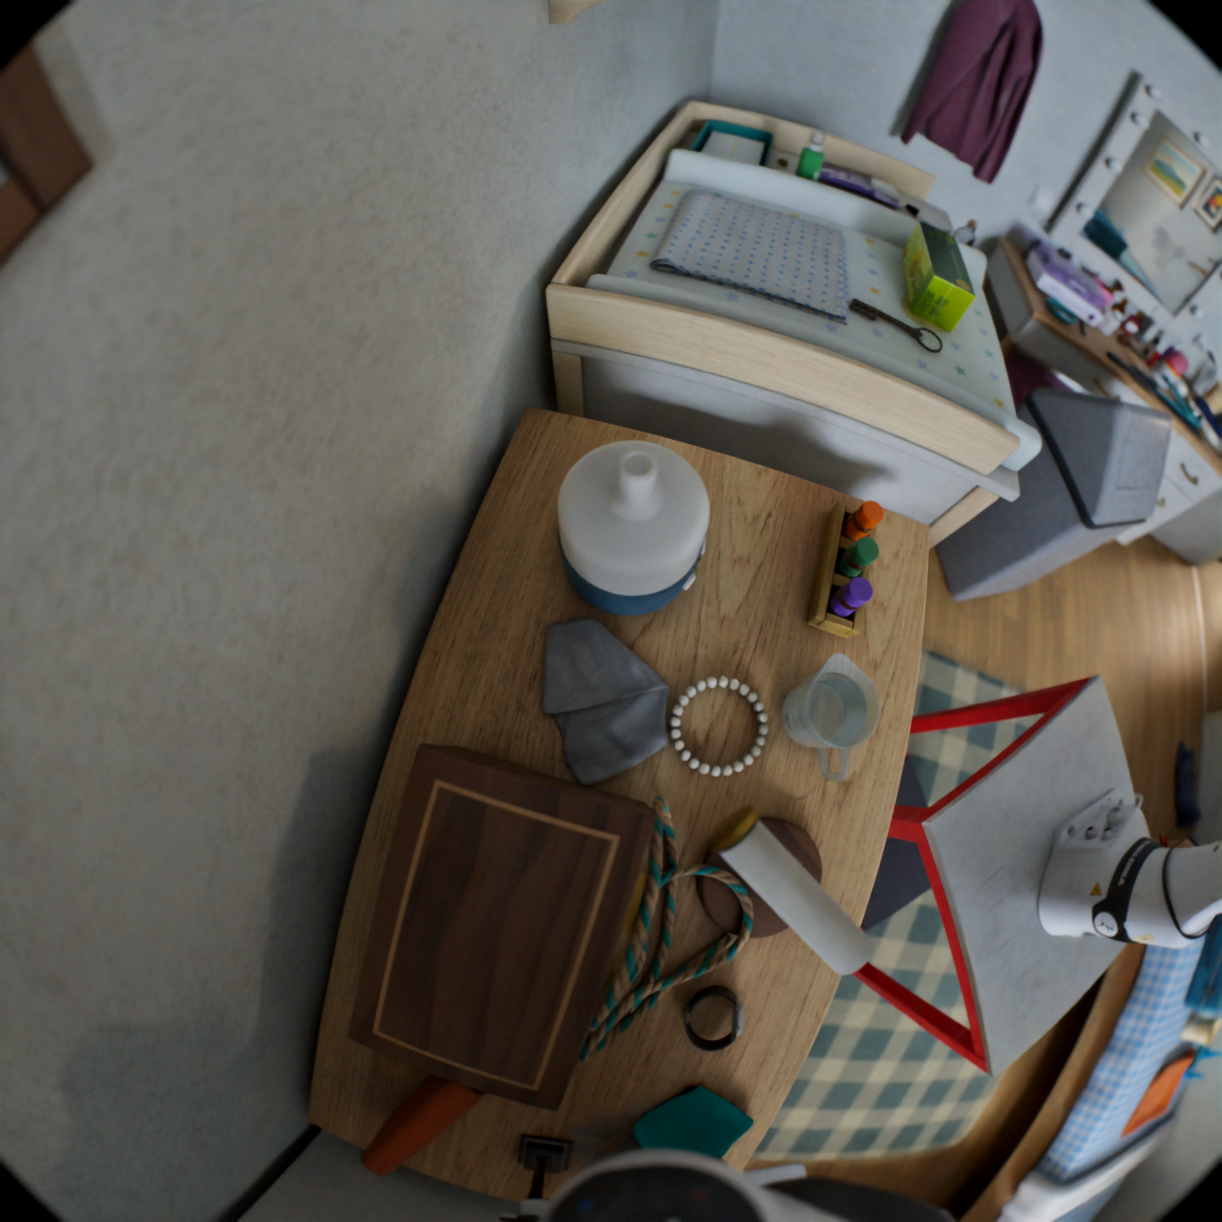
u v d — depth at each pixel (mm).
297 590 281
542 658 456
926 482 539
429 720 439
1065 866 385
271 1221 135
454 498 479
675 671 454
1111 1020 652
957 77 490
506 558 482
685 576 412
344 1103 314
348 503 310
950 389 436
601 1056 351
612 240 543
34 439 85
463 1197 301
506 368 490
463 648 458
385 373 297
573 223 497
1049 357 915
